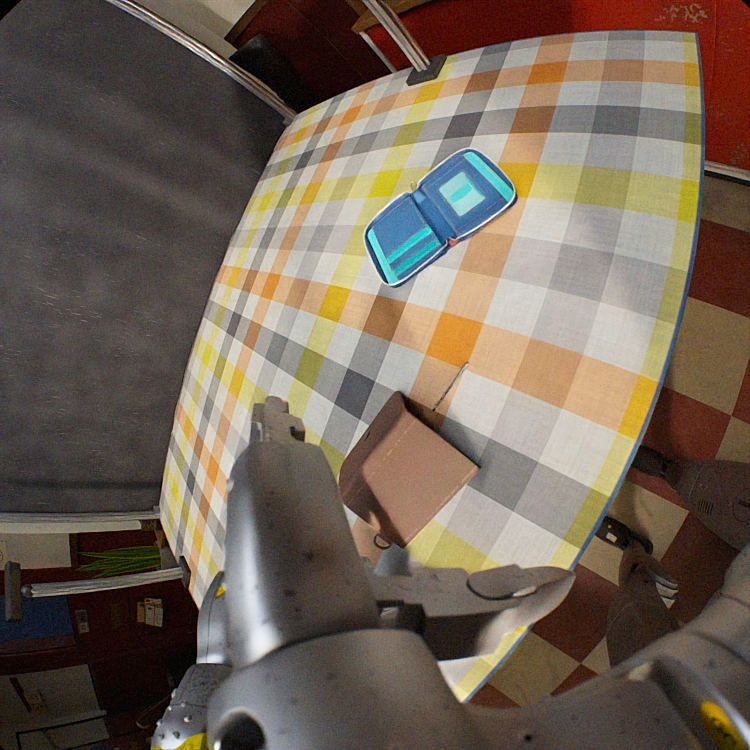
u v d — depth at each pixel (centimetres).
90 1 22.3
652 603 31.0
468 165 31.2
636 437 19.2
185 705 9.4
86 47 28.1
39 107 28.3
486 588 9.2
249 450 10.4
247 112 59.5
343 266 41.8
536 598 9.5
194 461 63.7
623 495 74.8
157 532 110.4
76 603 108.9
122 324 59.3
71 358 52.4
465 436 27.8
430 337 31.7
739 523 19.2
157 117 46.1
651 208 19.6
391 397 32.8
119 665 136.6
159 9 57.1
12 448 45.2
